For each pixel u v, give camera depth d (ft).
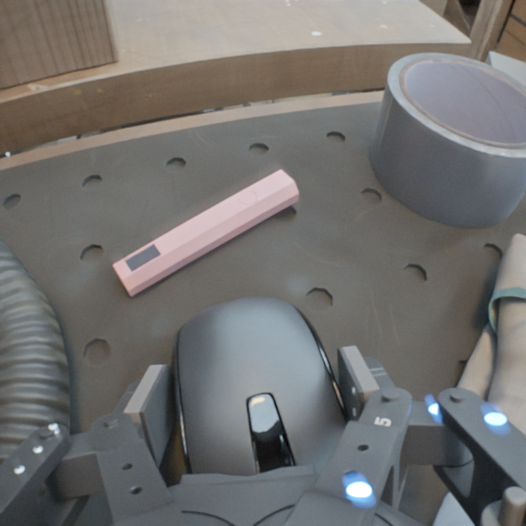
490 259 0.716
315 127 0.900
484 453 0.266
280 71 1.052
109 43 0.891
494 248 0.729
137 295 0.634
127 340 0.589
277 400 0.436
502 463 0.247
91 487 0.333
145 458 0.274
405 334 0.612
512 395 0.459
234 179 0.792
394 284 0.664
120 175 0.792
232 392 0.436
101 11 0.821
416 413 0.354
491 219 0.729
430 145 0.642
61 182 0.778
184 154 0.832
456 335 0.612
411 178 0.716
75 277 0.648
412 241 0.719
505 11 4.982
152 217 0.729
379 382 0.421
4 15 0.740
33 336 0.479
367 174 0.816
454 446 0.330
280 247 0.700
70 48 0.865
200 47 0.989
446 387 0.562
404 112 0.656
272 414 0.428
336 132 0.897
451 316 0.632
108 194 0.761
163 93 1.002
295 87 1.108
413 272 0.693
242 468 0.409
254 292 0.647
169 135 0.869
